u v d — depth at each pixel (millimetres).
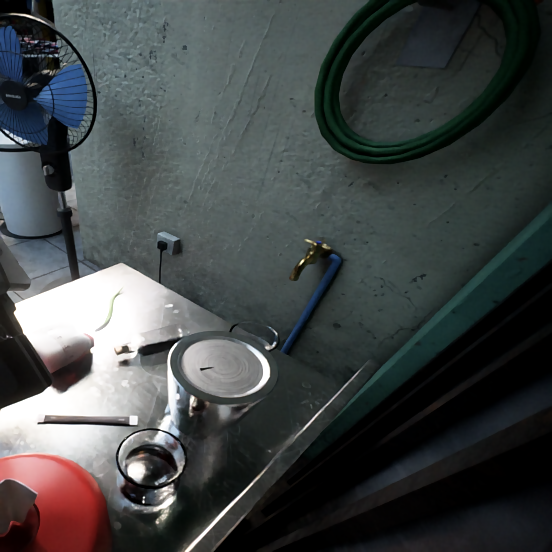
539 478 157
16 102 978
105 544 249
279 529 660
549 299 305
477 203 689
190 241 1326
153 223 1421
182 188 1212
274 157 926
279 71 809
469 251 739
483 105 562
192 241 1318
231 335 376
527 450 145
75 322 563
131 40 1039
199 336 373
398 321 927
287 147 889
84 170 1560
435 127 673
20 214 2052
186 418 362
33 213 2053
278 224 1025
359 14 609
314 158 857
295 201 951
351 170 814
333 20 694
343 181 839
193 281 1440
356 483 437
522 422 159
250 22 797
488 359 374
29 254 2035
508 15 497
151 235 1472
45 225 2141
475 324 472
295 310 1150
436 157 695
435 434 324
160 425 421
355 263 925
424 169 719
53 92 986
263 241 1094
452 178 695
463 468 172
